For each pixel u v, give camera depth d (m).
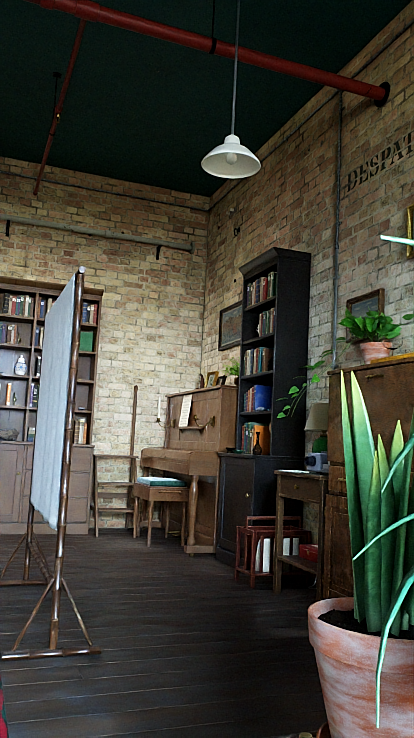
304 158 4.856
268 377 4.758
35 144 5.841
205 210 6.815
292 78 4.597
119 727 1.899
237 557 4.062
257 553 3.946
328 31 4.061
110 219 6.459
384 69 3.949
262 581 4.065
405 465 1.190
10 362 5.959
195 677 2.336
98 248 6.385
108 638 2.743
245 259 5.777
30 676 2.267
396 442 1.425
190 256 6.734
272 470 4.338
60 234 6.259
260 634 2.912
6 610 3.100
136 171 6.317
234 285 5.976
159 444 6.423
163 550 5.042
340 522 3.167
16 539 5.216
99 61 4.507
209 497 5.106
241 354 4.993
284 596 3.684
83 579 3.865
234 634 2.892
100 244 6.393
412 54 3.690
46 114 5.287
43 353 3.664
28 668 2.345
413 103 3.640
